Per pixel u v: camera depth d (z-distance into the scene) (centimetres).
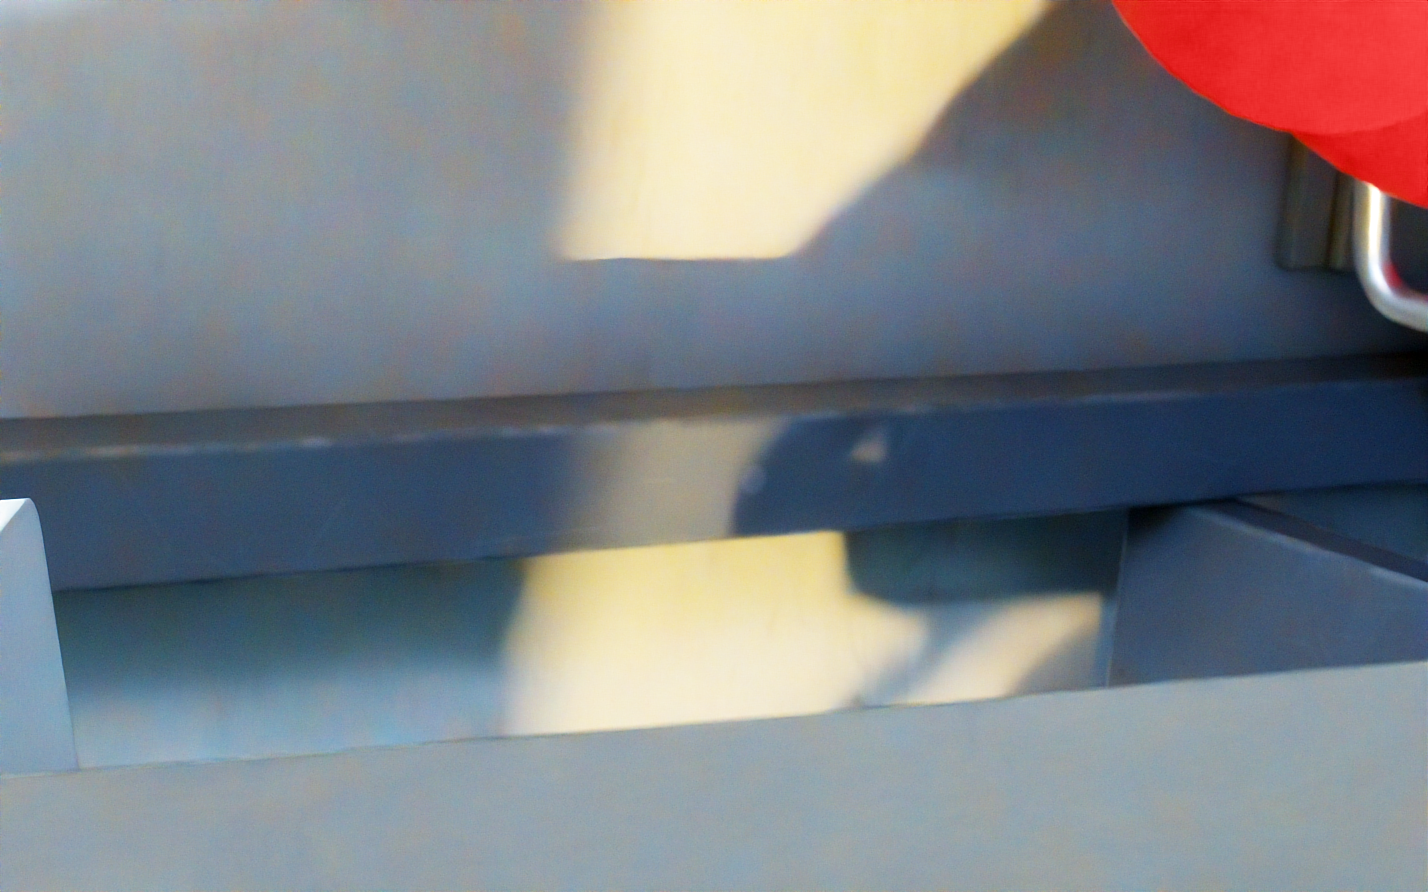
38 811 7.6
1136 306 115.3
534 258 99.2
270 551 88.3
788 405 99.9
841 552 108.5
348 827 7.5
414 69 95.6
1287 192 119.0
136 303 91.0
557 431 93.7
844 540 108.5
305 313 94.5
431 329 97.2
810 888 7.1
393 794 7.6
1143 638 112.1
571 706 102.5
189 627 93.6
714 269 103.5
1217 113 116.4
